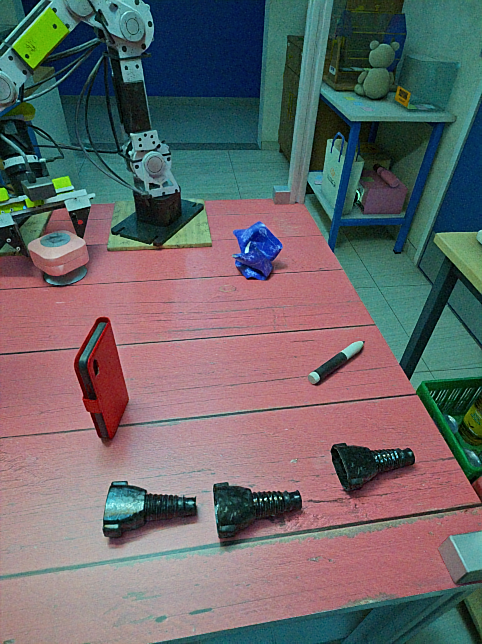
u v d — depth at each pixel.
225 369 0.628
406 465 0.518
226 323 0.708
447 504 0.482
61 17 0.621
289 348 0.668
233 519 0.431
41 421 0.545
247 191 2.991
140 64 0.715
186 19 4.169
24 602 0.393
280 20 3.051
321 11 0.811
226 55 4.421
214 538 0.444
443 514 0.473
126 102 0.739
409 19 2.252
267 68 3.249
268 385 0.608
